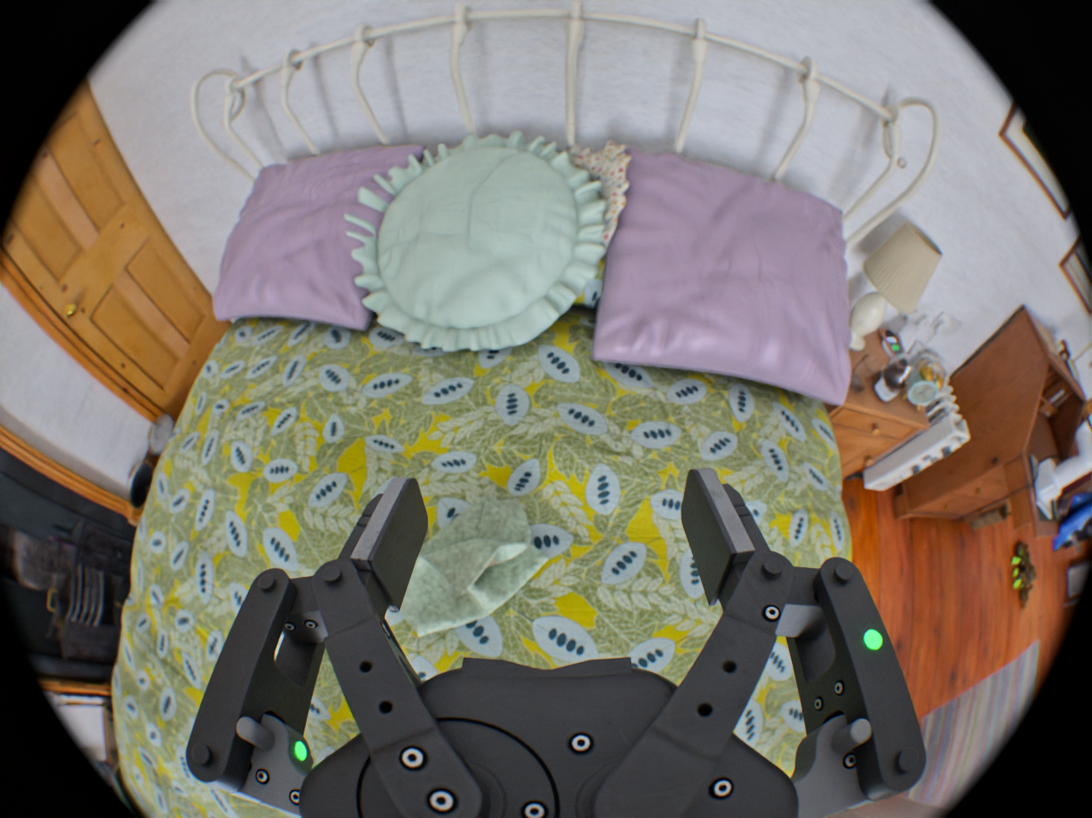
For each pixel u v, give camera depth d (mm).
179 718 287
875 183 438
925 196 487
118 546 911
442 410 565
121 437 972
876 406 742
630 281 553
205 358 1497
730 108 553
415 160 613
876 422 792
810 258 495
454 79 475
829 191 630
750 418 587
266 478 508
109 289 779
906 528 1153
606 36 477
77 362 668
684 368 590
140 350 1041
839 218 538
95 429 810
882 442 864
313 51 421
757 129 574
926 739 599
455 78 472
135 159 612
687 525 110
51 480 539
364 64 550
